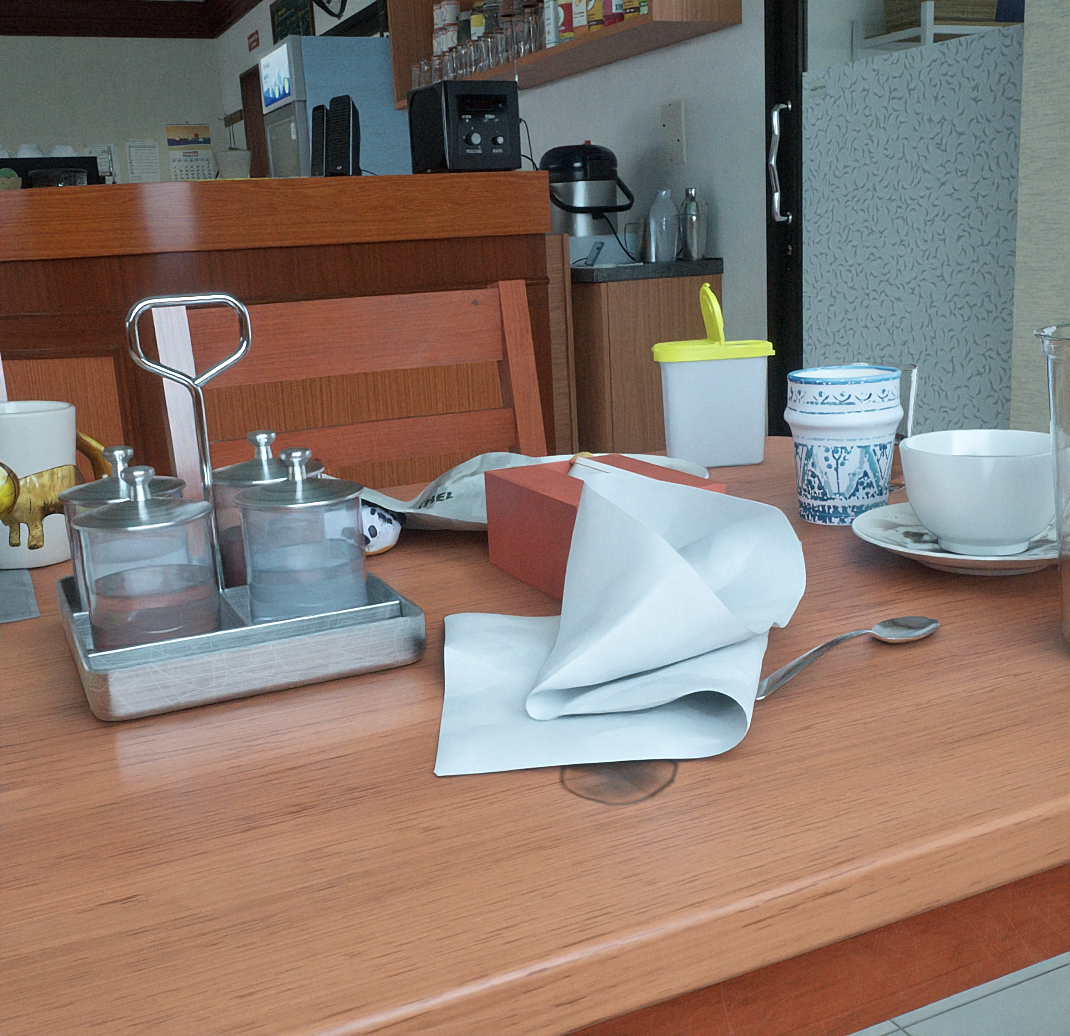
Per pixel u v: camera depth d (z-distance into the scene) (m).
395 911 0.380
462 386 3.406
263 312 1.275
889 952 0.470
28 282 3.028
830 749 0.480
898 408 0.818
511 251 3.385
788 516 0.863
